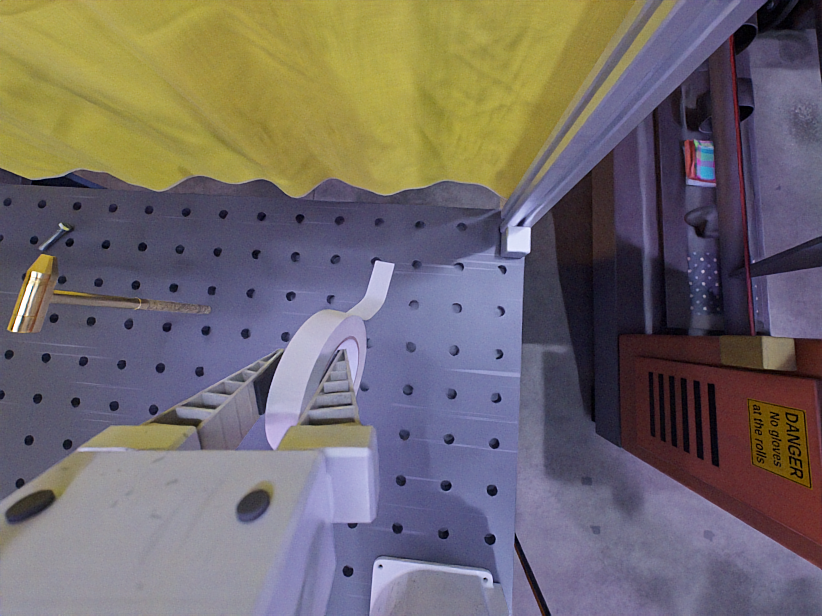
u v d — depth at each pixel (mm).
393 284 348
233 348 350
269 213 367
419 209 357
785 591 1063
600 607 1088
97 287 367
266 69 207
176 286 372
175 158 336
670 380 756
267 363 137
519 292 340
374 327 344
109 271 369
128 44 194
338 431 87
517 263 343
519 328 335
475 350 335
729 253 712
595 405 1104
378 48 177
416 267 361
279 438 133
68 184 808
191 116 264
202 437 94
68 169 383
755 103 1270
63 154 347
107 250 372
